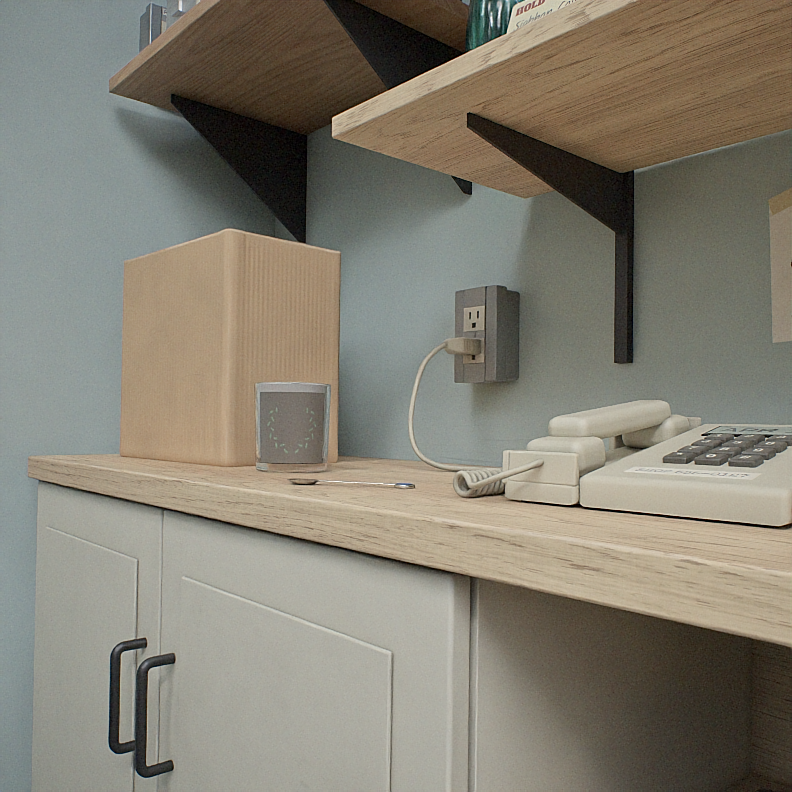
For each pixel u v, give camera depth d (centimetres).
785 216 69.5
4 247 105.8
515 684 47.9
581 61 55.7
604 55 54.7
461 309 93.6
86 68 113.3
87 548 87.9
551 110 64.6
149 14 115.2
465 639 45.4
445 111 65.1
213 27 92.7
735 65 55.9
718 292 74.2
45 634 98.5
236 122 118.9
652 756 58.7
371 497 55.1
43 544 101.2
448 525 43.5
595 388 84.5
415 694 46.7
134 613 77.7
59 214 110.7
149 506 76.7
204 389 89.8
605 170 78.6
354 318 117.3
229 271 86.7
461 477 56.4
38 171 108.8
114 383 115.9
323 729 53.0
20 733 106.9
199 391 90.6
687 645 62.3
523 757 48.4
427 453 104.4
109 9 115.6
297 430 77.9
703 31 51.1
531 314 91.4
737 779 68.2
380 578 49.4
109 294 115.5
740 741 68.6
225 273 86.9
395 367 109.8
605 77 58.2
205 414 89.5
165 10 116.5
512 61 55.8
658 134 69.6
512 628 47.8
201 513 65.9
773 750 68.6
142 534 77.5
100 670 84.1
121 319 116.7
